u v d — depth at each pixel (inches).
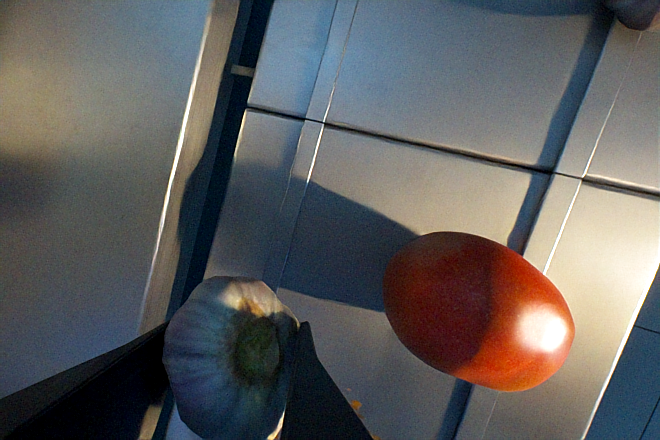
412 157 8.58
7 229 9.84
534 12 7.70
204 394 4.14
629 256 7.45
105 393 3.88
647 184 7.30
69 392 3.49
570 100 7.60
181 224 9.45
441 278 6.24
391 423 9.07
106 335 9.01
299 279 9.59
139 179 8.45
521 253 7.96
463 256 6.26
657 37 7.13
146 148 8.35
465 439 8.47
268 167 9.68
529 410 8.15
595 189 7.55
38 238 9.52
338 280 9.28
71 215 9.14
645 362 33.59
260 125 9.69
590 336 7.73
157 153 8.27
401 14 8.48
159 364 4.88
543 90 7.72
